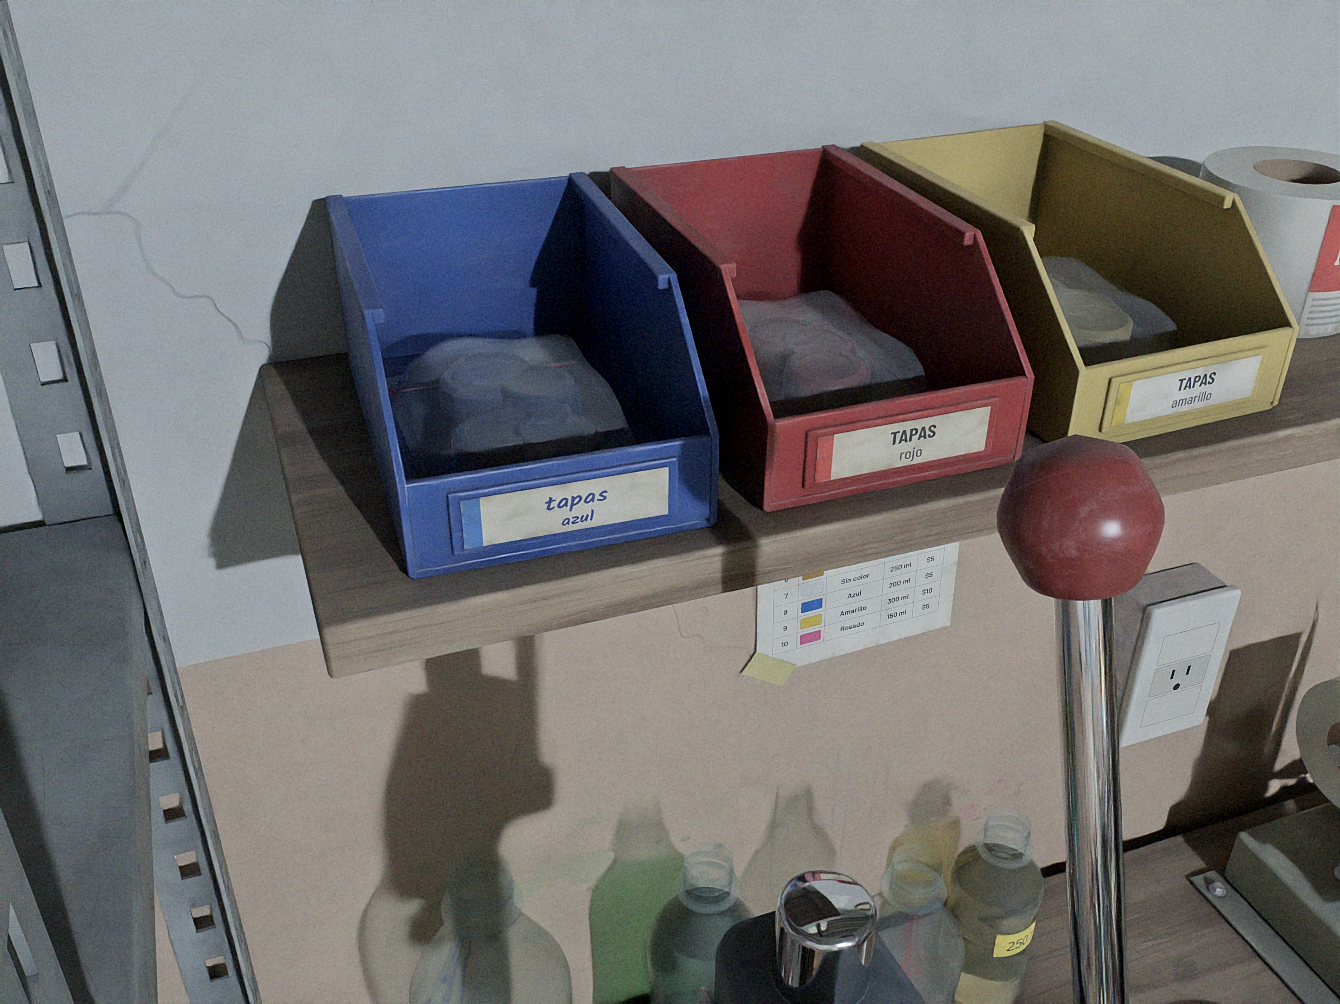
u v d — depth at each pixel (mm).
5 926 202
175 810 642
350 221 471
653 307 451
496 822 726
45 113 465
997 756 864
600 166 552
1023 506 270
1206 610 800
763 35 549
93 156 478
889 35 570
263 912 697
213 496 564
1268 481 822
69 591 483
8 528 538
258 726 634
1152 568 824
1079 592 269
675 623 700
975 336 479
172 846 630
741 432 444
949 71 590
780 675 746
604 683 703
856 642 756
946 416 444
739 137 569
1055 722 869
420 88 508
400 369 527
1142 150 653
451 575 407
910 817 864
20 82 423
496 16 505
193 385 536
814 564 441
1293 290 558
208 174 496
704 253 446
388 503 436
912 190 507
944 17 575
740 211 560
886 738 813
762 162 552
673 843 790
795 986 346
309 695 636
